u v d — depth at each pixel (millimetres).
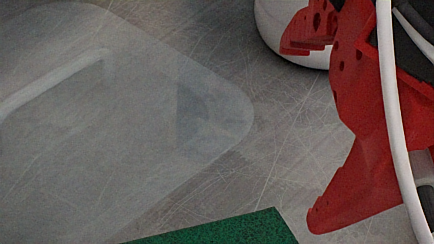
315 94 685
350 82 373
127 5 740
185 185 625
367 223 611
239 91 684
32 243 589
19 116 659
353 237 603
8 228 596
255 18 709
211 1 747
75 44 708
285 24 680
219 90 683
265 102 678
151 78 688
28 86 678
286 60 707
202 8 741
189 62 701
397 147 305
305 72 699
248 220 565
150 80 687
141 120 661
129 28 722
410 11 328
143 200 615
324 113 673
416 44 335
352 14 375
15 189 617
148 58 702
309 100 681
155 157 639
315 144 653
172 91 681
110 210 609
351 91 373
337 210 410
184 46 712
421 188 361
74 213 606
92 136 649
